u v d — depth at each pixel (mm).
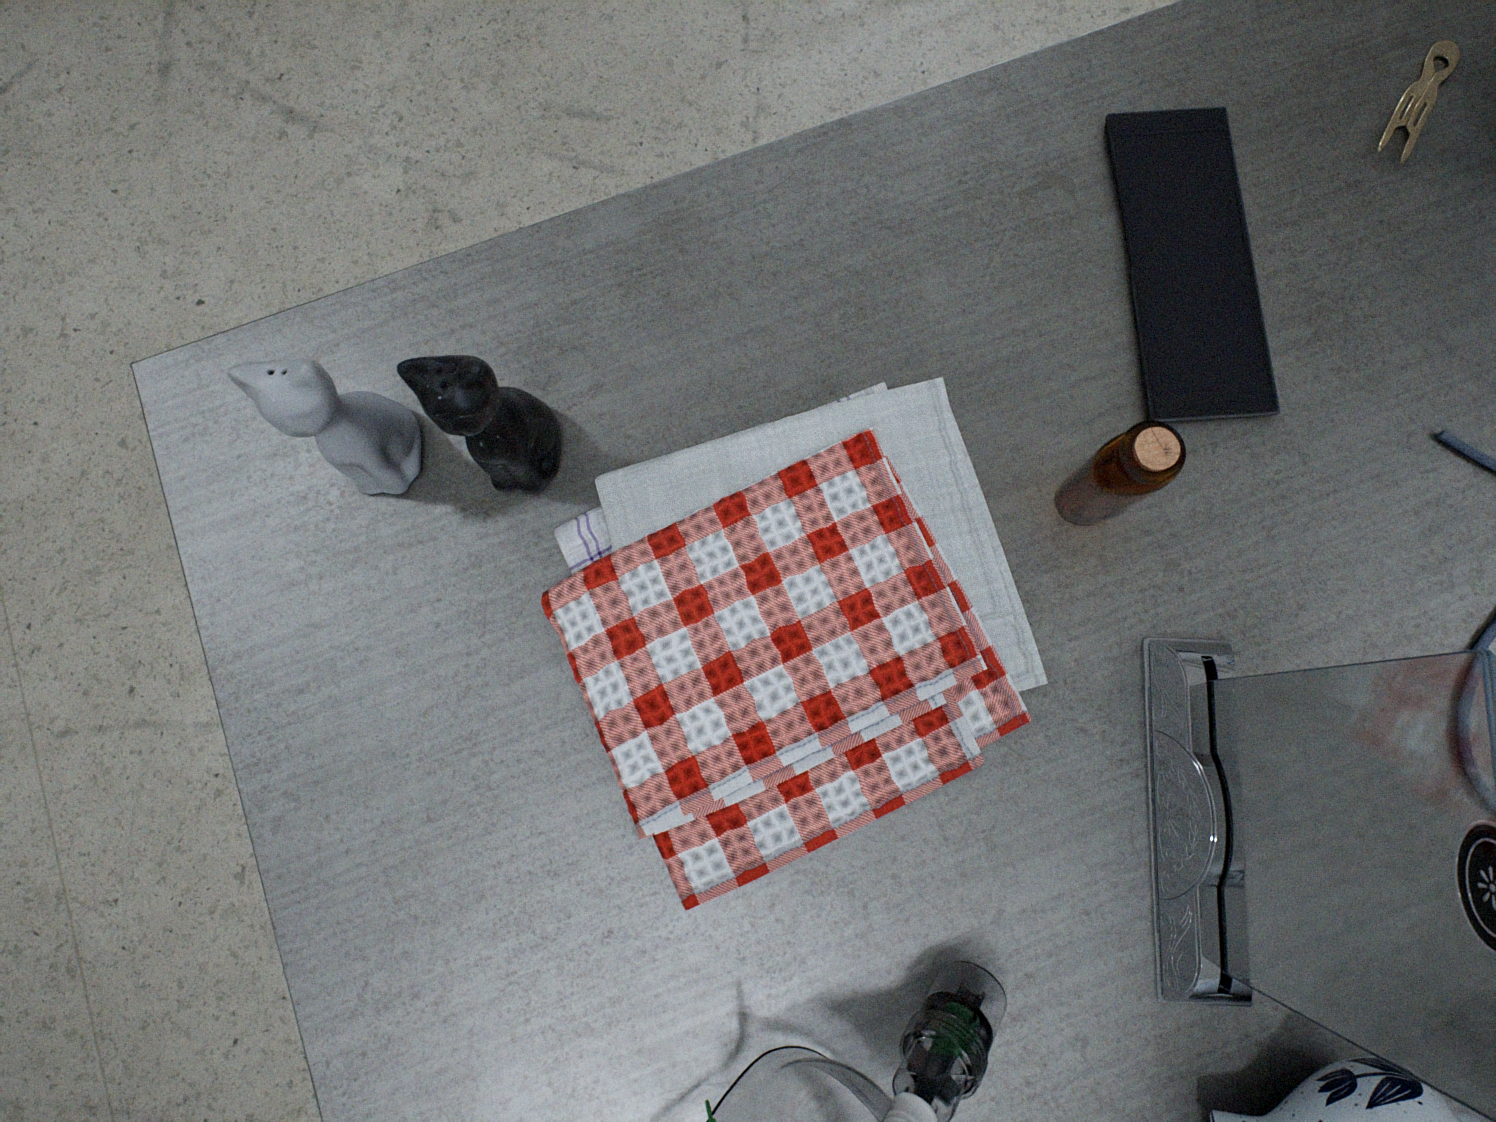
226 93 1563
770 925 448
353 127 1548
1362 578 477
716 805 449
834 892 450
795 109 1545
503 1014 441
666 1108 433
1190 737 437
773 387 501
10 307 1491
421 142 1541
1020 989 441
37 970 1295
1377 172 522
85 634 1386
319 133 1546
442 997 443
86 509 1424
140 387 505
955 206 521
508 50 1573
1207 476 489
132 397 1459
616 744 454
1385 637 471
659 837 451
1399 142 525
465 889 453
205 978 1290
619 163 1529
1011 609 473
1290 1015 437
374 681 473
